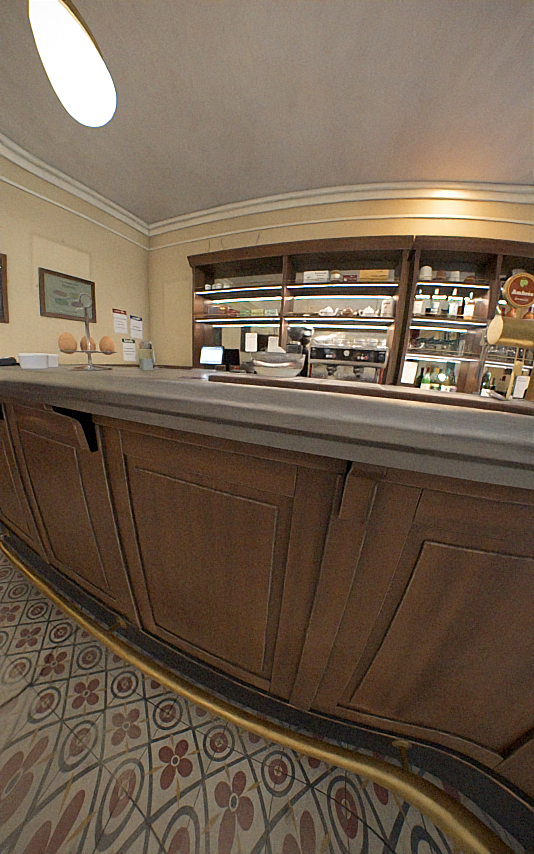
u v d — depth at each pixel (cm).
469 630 35.3
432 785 36.3
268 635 54.1
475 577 33.1
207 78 103.6
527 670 32.5
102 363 266.3
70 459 65.4
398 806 42.2
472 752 41.2
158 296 307.5
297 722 58.6
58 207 181.8
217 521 49.2
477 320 177.6
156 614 71.3
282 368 74.3
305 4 77.2
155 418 31.4
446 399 23.8
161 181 200.1
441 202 180.0
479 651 35.3
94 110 54.0
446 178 164.7
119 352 285.9
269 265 243.8
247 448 40.1
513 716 35.5
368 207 202.6
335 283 210.5
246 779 45.9
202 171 189.1
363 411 20.3
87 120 56.2
